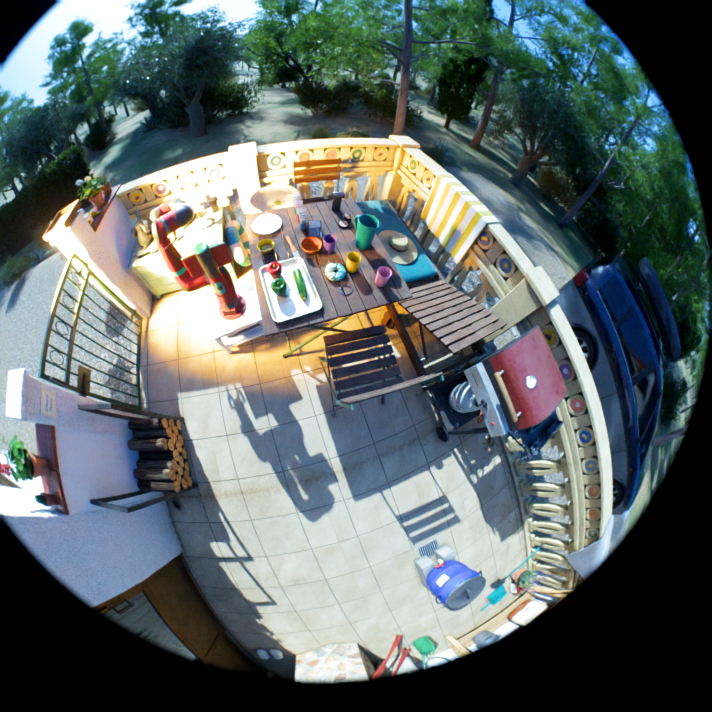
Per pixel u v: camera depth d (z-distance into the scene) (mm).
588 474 415
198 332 1777
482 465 1214
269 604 539
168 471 894
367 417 1489
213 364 1641
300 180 1875
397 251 1849
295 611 507
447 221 1656
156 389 1469
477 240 1442
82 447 569
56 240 797
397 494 1159
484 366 949
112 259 1326
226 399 1504
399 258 1831
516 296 1138
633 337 1018
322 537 974
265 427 1419
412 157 1858
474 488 1111
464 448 1317
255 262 1274
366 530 1004
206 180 1687
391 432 1426
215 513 1008
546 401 640
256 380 1604
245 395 1535
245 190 1848
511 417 707
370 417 1489
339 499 1151
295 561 840
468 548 779
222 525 959
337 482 1225
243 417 1444
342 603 577
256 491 1151
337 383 1186
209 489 1111
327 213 1538
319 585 704
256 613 447
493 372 888
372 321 1919
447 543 856
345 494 1173
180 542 789
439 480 1193
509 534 748
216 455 1265
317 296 1147
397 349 1786
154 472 865
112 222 1353
